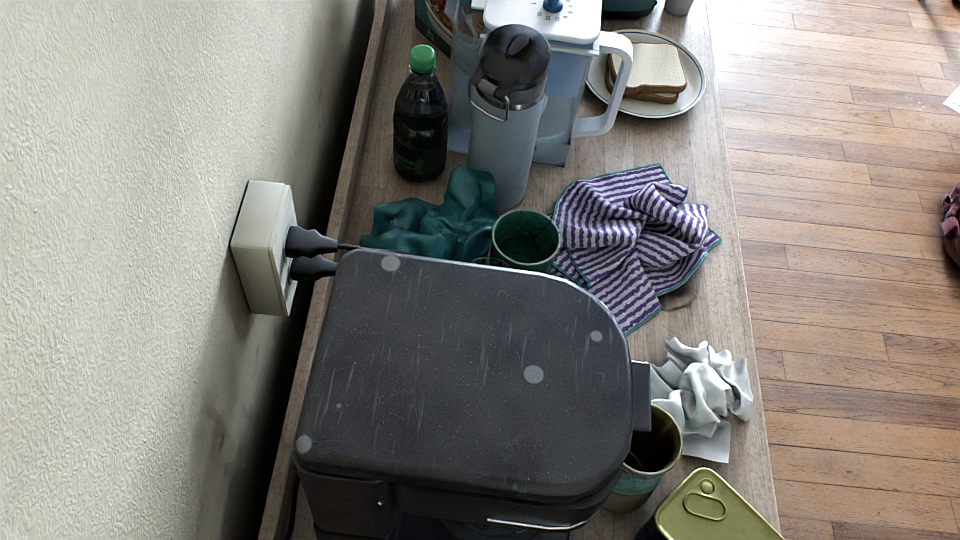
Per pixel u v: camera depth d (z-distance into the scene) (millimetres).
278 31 735
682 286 988
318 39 922
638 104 1152
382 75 1153
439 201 1033
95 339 422
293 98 825
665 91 1151
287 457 782
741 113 2407
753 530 739
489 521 581
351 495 571
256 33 663
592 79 1166
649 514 825
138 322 477
